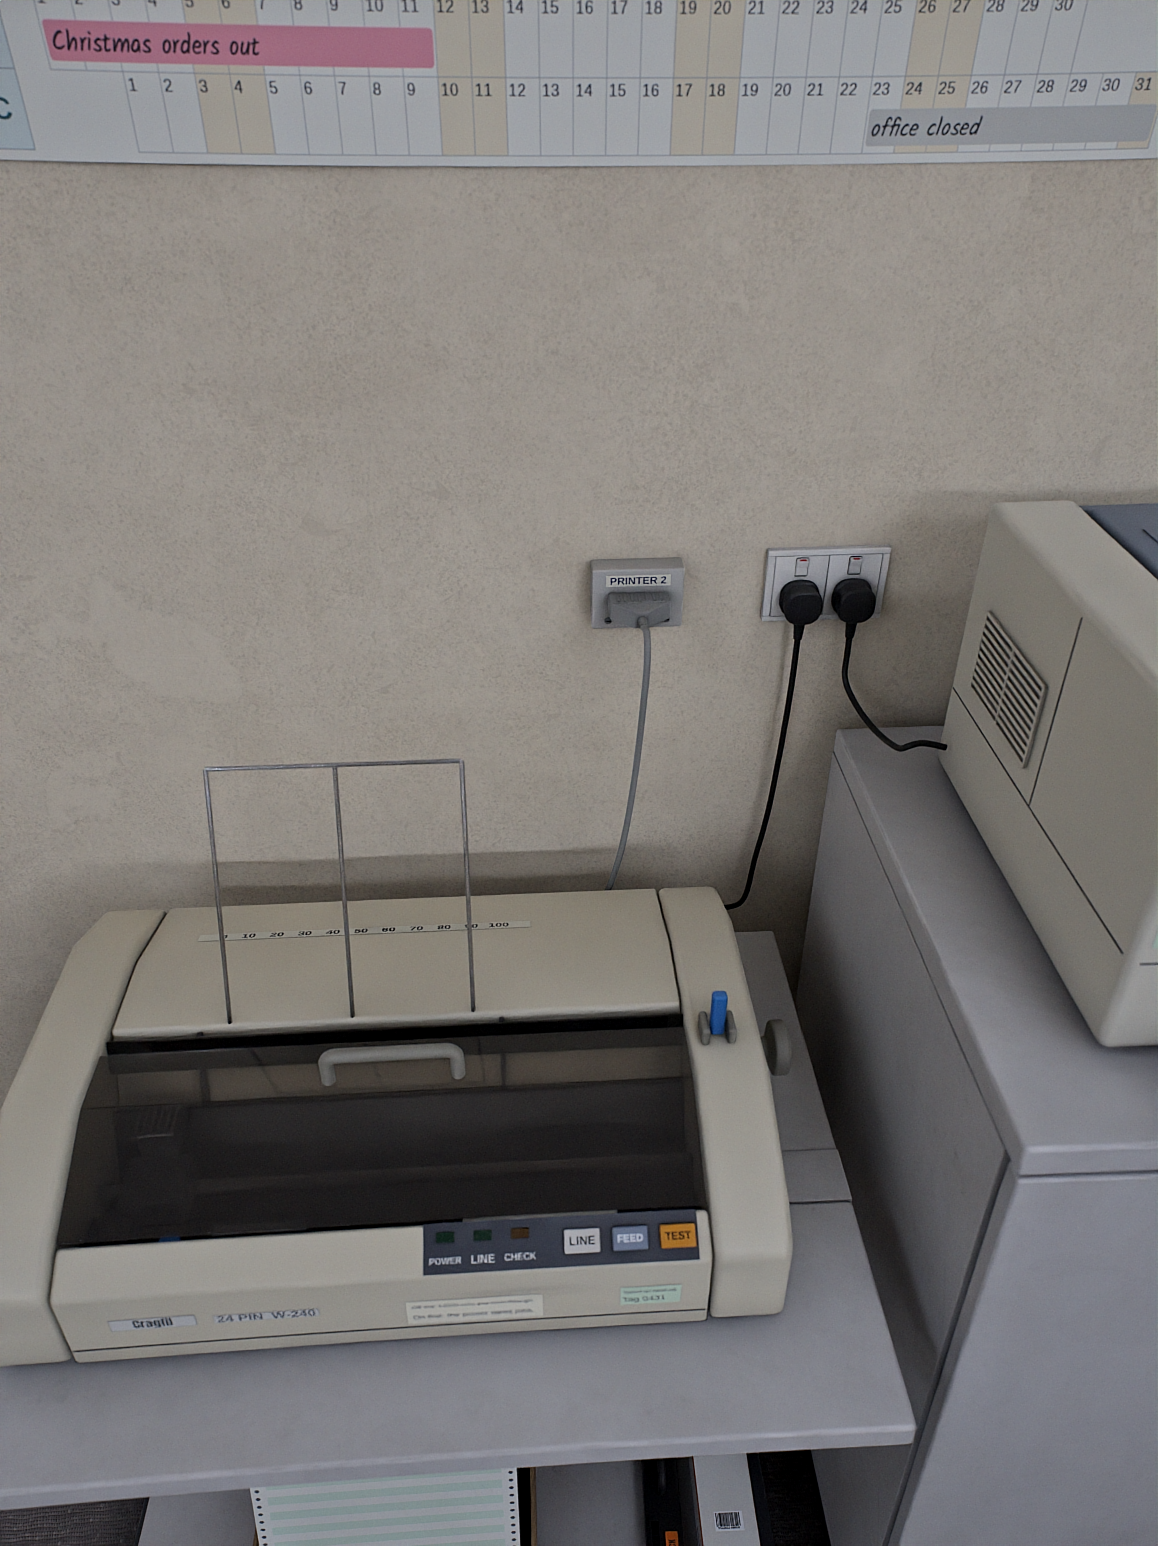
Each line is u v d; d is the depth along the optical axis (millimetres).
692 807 1249
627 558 1077
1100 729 779
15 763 1165
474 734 1178
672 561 1070
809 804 1256
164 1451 828
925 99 879
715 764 1218
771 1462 1448
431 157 878
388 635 1107
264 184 885
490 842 1259
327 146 869
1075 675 811
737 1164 871
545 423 1000
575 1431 836
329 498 1027
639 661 1141
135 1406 853
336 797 921
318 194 890
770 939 1250
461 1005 975
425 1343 888
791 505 1057
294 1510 1085
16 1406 854
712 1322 901
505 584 1084
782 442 1023
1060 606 830
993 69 870
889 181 910
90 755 1165
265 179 883
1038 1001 850
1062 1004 847
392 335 951
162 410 975
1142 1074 795
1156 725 711
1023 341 986
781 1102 1072
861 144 893
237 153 868
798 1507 1408
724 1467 1293
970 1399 921
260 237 905
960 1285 870
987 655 953
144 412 975
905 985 966
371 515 1038
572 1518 1298
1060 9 851
